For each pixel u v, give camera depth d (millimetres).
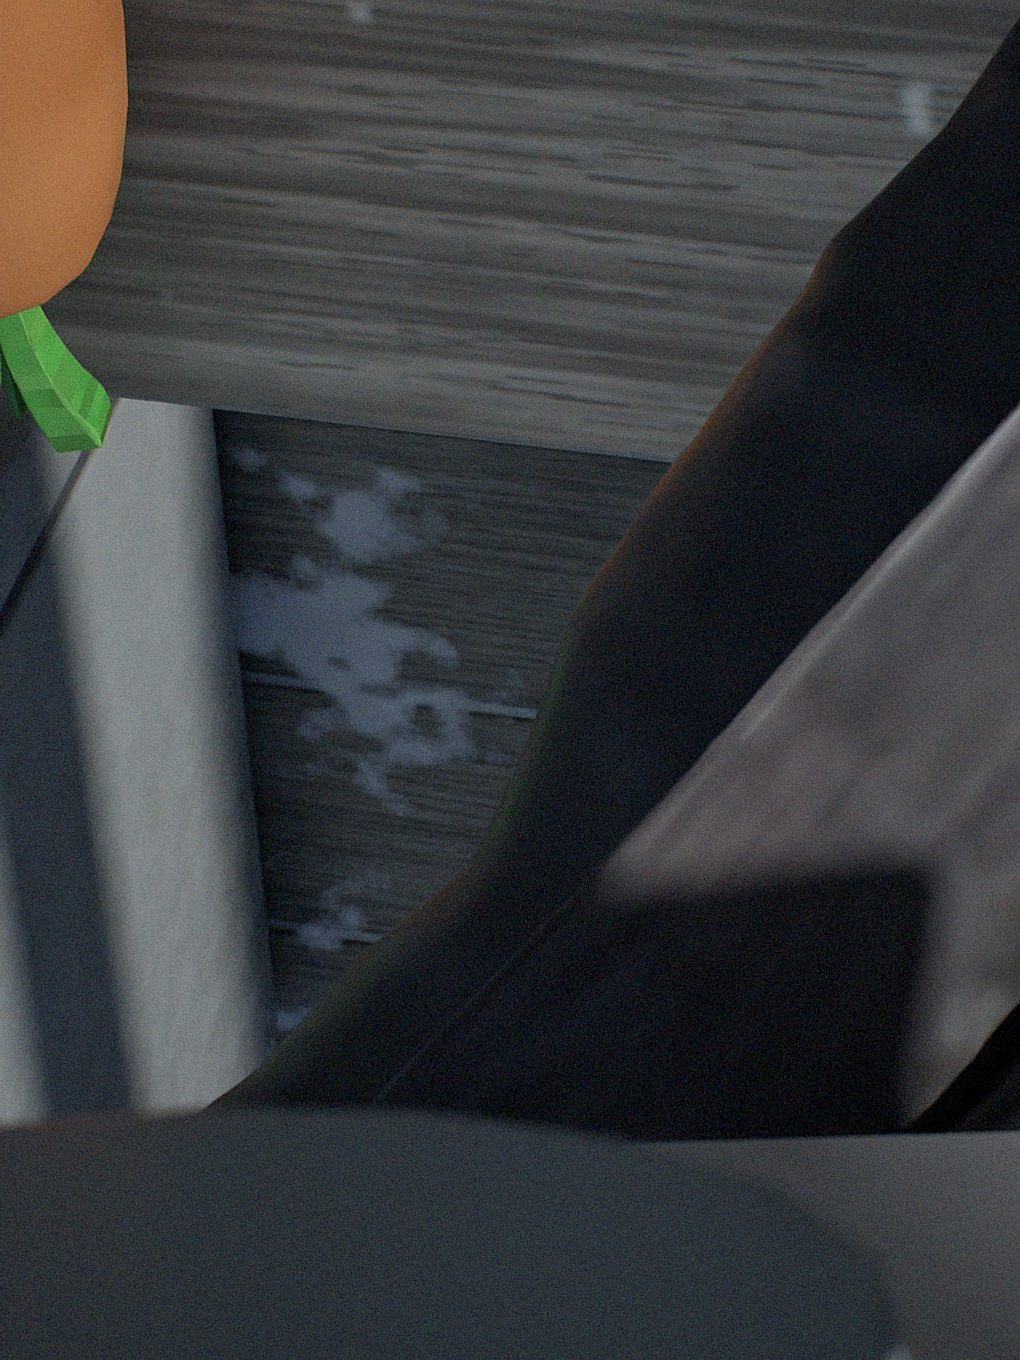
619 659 176
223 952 1617
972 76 454
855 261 178
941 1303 109
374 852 1666
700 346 487
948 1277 111
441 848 1655
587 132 471
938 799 156
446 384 500
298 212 488
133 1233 52
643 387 493
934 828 156
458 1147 55
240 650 1608
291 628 1593
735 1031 156
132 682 1447
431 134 476
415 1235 51
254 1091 179
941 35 451
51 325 508
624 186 475
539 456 1508
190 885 1556
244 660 1611
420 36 467
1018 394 170
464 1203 53
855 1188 120
